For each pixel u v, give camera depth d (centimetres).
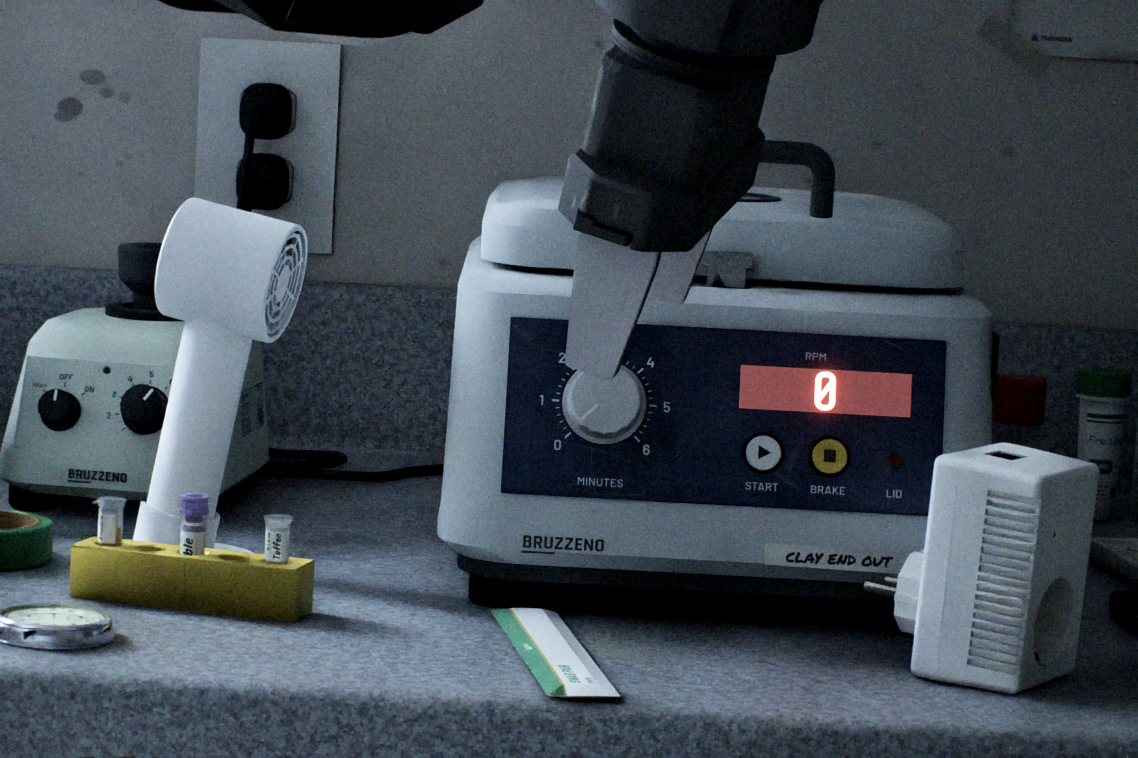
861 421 141.8
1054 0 184.5
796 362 142.1
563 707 125.5
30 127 187.7
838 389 142.0
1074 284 186.9
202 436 147.8
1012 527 130.8
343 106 186.9
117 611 138.3
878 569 141.2
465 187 187.3
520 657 133.6
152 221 188.2
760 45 117.6
